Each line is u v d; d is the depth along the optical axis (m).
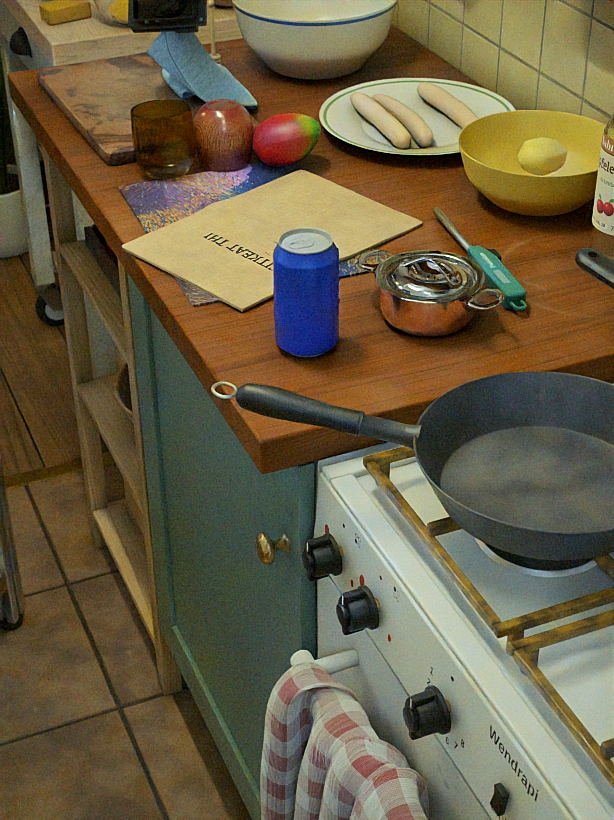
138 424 1.966
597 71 1.745
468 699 1.102
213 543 1.752
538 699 1.079
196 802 2.092
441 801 1.207
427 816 1.232
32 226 3.091
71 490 2.735
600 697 1.081
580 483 1.225
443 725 1.121
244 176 1.763
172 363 1.735
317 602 1.412
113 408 2.314
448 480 1.231
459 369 1.385
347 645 1.352
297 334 1.381
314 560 1.280
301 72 2.018
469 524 1.149
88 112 1.903
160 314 1.531
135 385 1.927
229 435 1.561
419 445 1.208
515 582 1.193
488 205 1.693
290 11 2.154
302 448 1.308
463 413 1.275
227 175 1.766
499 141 1.750
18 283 3.437
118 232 1.643
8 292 3.400
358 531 1.257
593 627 1.102
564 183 1.592
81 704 2.260
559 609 1.114
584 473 1.238
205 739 2.195
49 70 2.037
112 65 2.053
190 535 1.864
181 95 1.932
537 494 1.213
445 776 1.183
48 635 2.395
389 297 1.424
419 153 1.776
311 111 1.947
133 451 2.211
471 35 2.023
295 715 1.290
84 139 1.872
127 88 1.976
